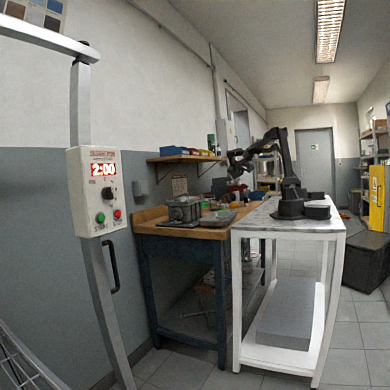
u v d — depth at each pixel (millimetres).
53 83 800
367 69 2749
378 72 2760
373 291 1553
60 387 286
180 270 1685
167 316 1394
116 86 1135
